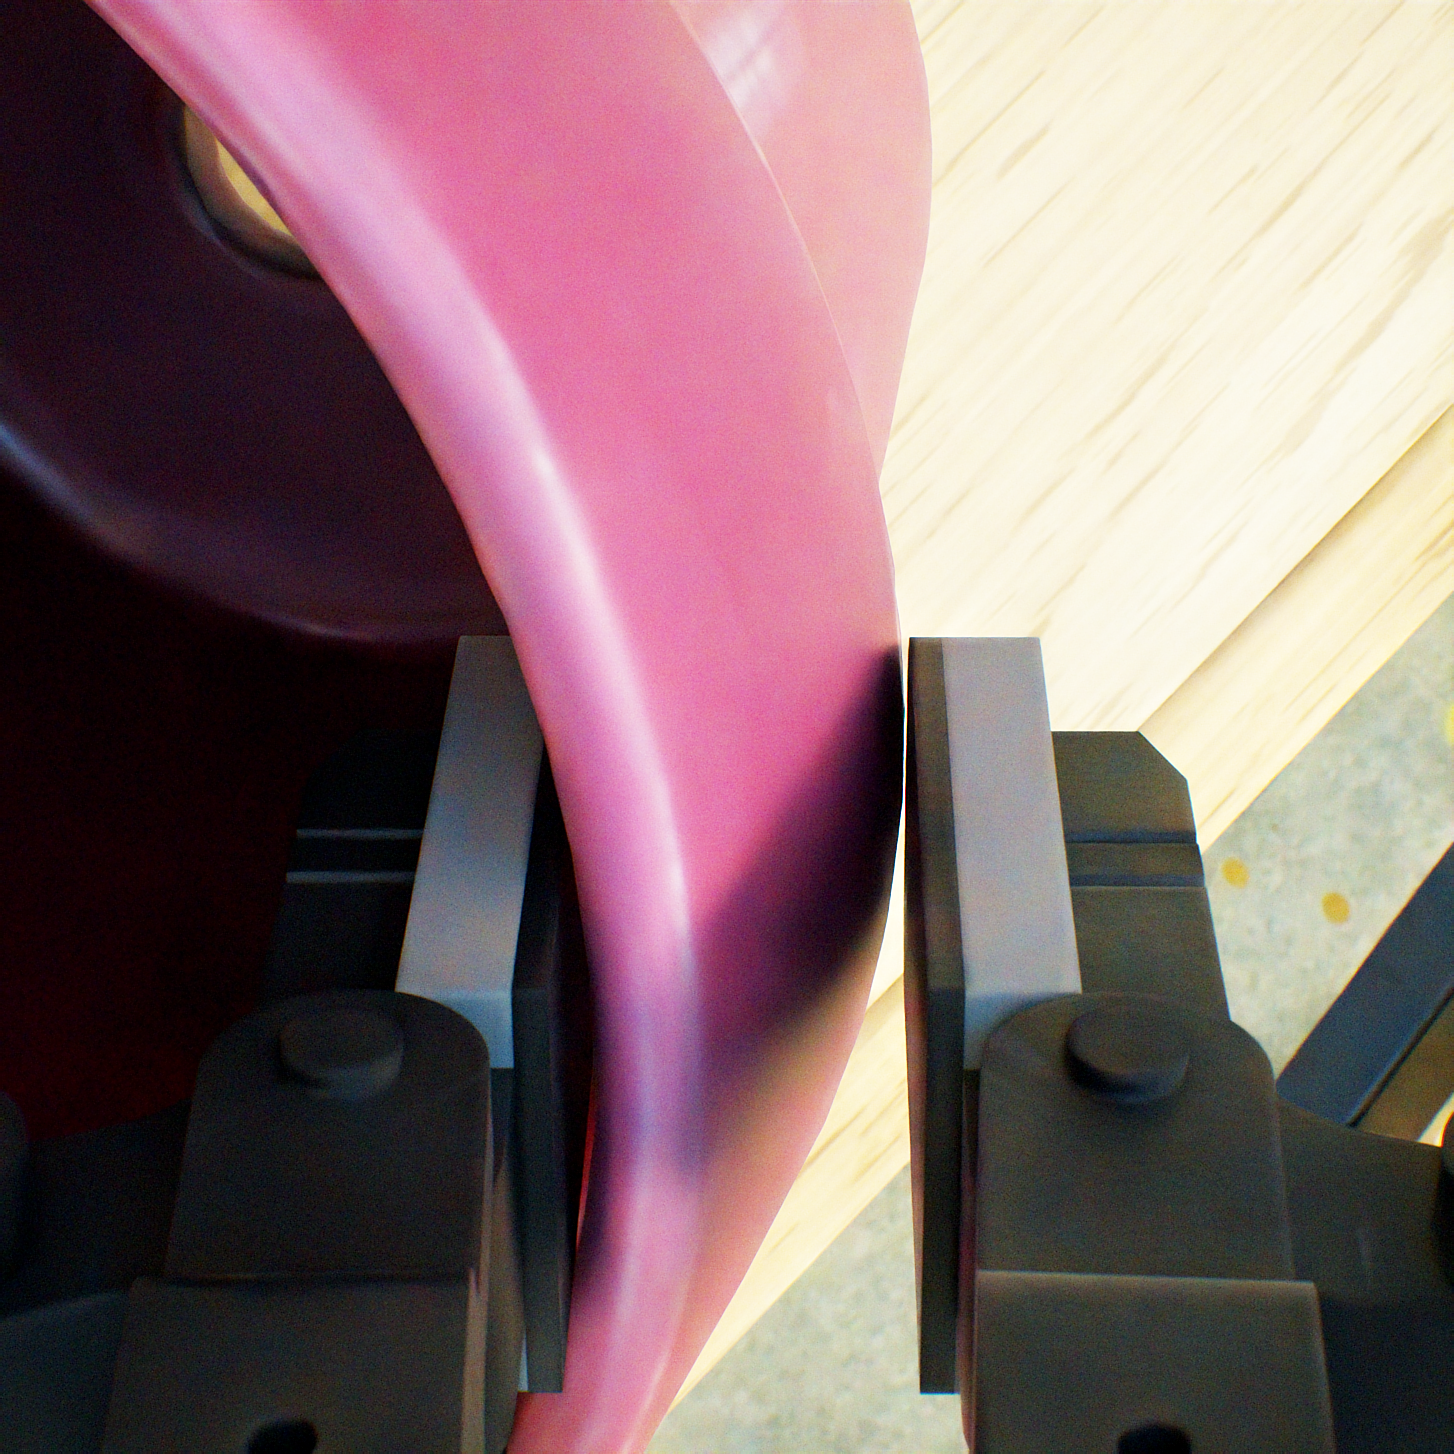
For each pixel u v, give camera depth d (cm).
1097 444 37.6
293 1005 15.7
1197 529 38.4
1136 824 18.1
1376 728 153.3
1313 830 153.2
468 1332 13.1
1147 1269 14.1
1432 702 154.3
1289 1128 15.8
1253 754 39.6
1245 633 39.2
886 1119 38.7
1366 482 39.2
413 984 16.1
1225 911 152.3
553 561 15.9
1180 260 37.5
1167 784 18.4
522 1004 16.1
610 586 16.1
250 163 15.5
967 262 36.4
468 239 15.7
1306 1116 15.9
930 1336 16.9
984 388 36.9
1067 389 37.3
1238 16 37.1
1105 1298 13.1
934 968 16.2
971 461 37.0
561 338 16.1
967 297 36.5
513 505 15.8
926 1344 16.9
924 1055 16.5
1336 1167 15.5
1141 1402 12.6
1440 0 38.1
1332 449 38.9
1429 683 153.9
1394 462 39.4
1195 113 37.1
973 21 35.8
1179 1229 14.3
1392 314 38.8
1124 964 16.9
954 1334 16.9
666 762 16.4
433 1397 12.7
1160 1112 15.0
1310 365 38.5
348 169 15.4
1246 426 38.3
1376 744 153.5
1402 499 39.6
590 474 16.1
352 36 15.7
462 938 16.4
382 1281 13.3
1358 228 38.3
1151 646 38.5
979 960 16.2
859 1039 38.4
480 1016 16.1
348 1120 15.0
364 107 15.5
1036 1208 14.5
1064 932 16.4
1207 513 38.4
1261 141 37.6
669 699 16.4
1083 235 36.9
